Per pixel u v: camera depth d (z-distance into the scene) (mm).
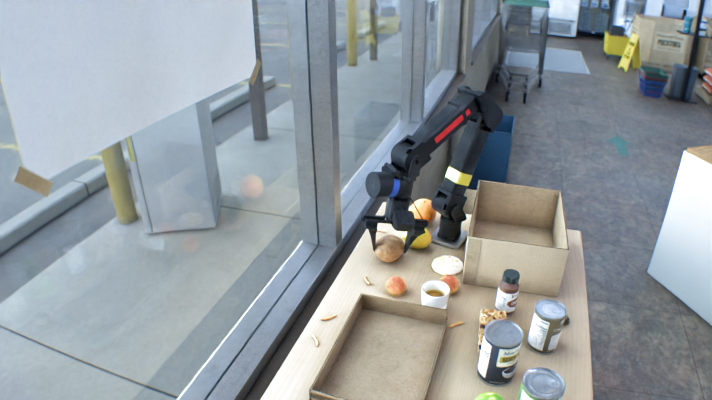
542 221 1428
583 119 5024
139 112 691
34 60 503
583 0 9598
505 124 3241
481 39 4785
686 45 6954
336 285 1234
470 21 3455
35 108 517
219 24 840
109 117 636
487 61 5438
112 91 632
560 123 4892
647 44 7205
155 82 712
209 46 825
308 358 1018
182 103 784
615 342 2197
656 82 5794
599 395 1929
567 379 948
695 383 1935
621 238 2990
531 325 1016
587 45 9016
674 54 7085
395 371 974
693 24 7140
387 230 1459
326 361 944
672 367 2030
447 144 3128
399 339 1054
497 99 5589
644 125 4919
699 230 2267
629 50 7036
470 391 934
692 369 2008
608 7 9554
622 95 5922
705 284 2264
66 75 552
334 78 1265
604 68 7266
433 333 1069
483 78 5183
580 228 3103
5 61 467
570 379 947
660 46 7107
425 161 1201
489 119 1240
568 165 3973
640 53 6950
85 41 569
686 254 2368
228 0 851
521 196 1410
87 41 572
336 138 1348
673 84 5862
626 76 6867
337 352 1006
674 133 4733
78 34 556
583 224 3146
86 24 565
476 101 1212
